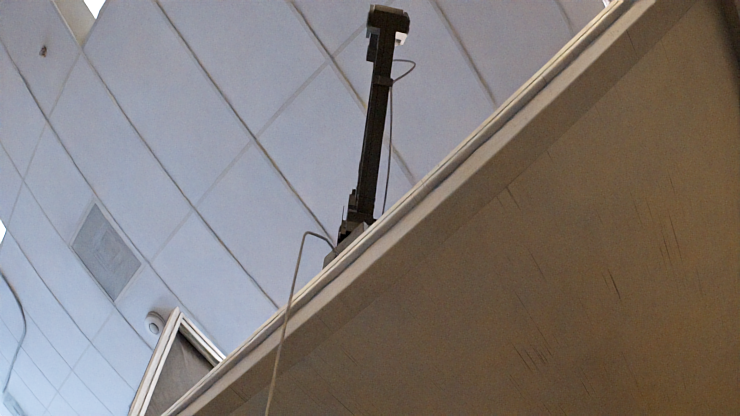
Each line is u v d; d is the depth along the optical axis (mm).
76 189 2667
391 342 742
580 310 725
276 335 713
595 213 652
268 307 3020
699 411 891
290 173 2643
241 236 2806
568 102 540
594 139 606
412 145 2583
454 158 619
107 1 2188
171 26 2281
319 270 2901
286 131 2544
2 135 2476
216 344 3163
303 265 2887
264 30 2320
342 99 2477
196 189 2677
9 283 3036
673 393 844
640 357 783
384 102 850
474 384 785
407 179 2662
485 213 650
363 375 771
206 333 3124
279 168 2630
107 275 3022
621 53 512
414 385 782
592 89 532
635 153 613
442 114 2513
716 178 628
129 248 2853
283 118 2514
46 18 2187
